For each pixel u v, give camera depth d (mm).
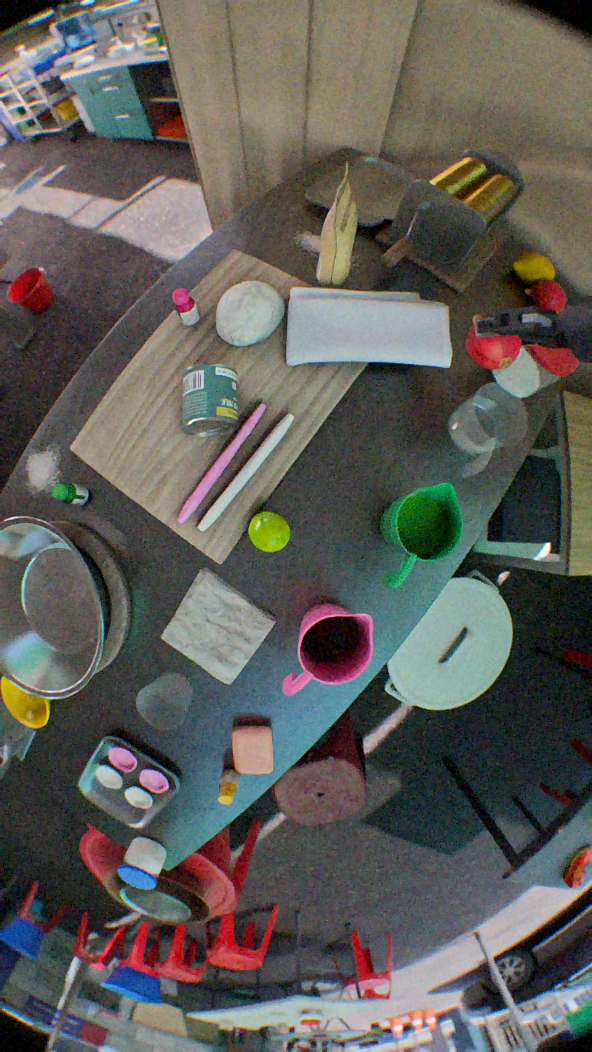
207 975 1349
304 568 511
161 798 506
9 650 441
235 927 1337
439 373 510
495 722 1331
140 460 487
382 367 509
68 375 1290
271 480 489
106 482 506
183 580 510
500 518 1079
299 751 515
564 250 483
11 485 504
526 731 1335
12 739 463
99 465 486
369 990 1025
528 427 513
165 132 1101
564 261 509
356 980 832
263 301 434
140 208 1281
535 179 361
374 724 1324
